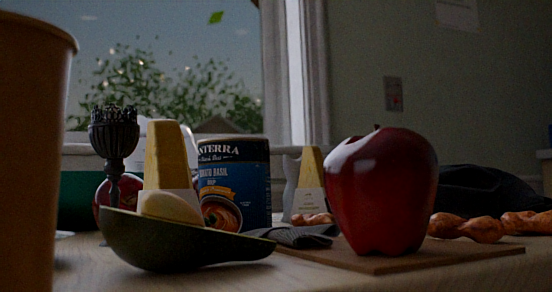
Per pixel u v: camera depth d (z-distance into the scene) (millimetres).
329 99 1391
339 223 307
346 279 243
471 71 1641
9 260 197
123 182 556
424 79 1548
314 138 1340
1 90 197
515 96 1722
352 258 292
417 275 247
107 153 462
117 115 460
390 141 282
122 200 556
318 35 1380
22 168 204
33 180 209
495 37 1716
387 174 276
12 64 201
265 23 1488
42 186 214
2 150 197
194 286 238
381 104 1464
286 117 1434
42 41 213
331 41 1418
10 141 200
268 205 526
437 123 1548
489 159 1627
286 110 1437
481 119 1633
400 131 291
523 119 1725
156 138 403
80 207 661
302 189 690
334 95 1400
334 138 1382
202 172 522
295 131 1401
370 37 1479
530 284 277
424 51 1563
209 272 282
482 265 266
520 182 561
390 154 278
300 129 1369
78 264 327
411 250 300
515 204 516
